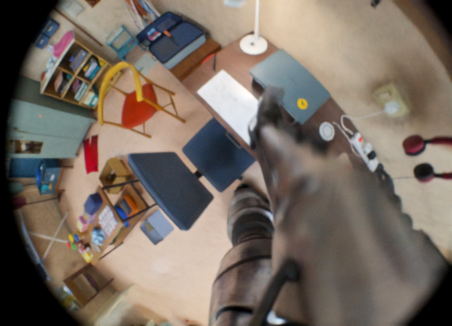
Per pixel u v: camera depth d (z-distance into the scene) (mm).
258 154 186
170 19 898
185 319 1224
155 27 919
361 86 399
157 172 481
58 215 1184
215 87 579
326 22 308
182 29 862
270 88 320
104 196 761
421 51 136
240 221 761
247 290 238
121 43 1194
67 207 1306
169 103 1229
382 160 535
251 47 563
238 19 594
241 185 1177
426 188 318
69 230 1238
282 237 55
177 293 1255
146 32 894
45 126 652
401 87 253
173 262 1280
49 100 633
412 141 225
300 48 503
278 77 482
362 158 563
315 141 83
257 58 585
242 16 554
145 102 889
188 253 1286
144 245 1289
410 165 370
